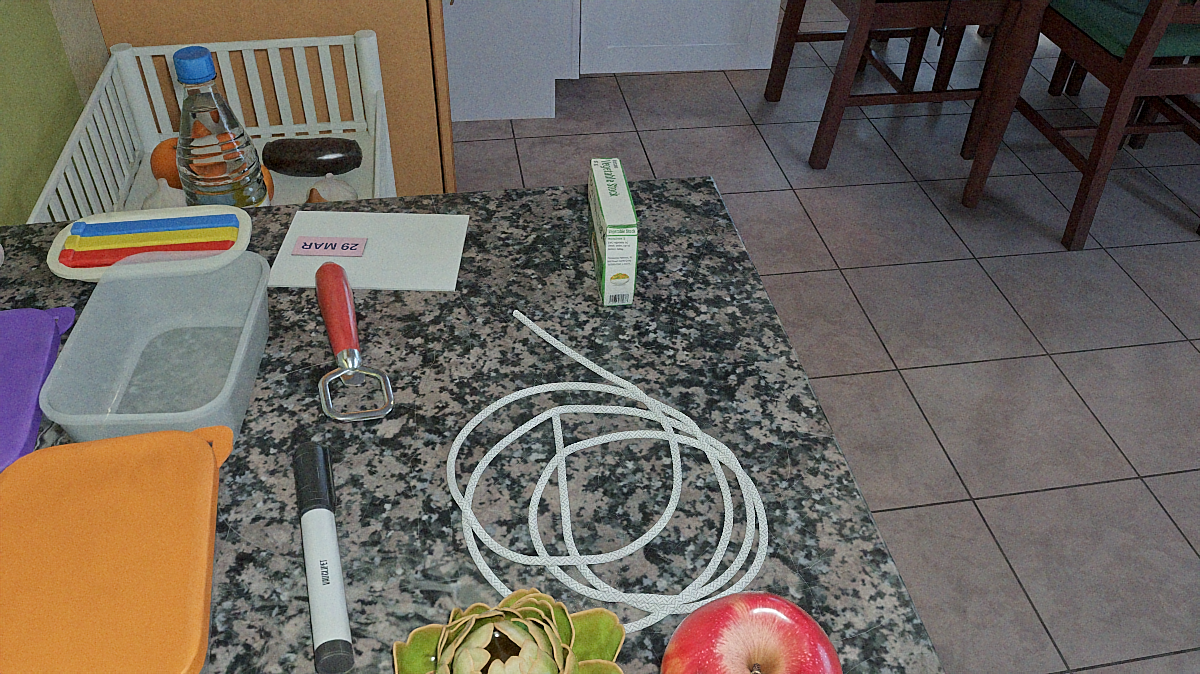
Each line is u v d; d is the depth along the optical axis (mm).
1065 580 1507
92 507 437
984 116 2410
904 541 1559
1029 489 1649
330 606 443
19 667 376
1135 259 2178
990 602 1474
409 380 582
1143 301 2060
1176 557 1545
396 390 575
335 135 1178
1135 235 2253
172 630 391
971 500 1628
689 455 542
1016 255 2176
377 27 1206
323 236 690
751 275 671
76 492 444
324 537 472
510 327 622
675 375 592
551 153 2458
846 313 2000
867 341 1934
